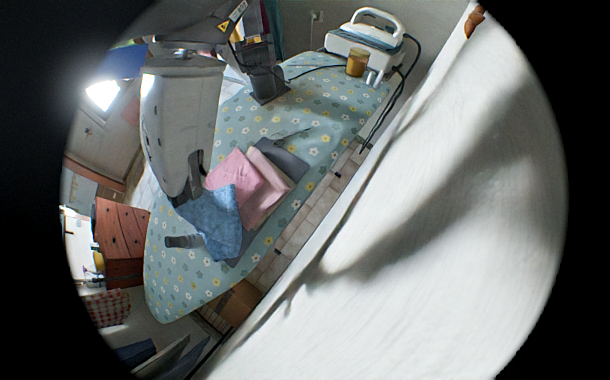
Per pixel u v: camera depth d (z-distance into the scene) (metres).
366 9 0.189
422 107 0.216
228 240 0.208
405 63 0.461
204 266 0.244
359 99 0.354
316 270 0.226
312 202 1.185
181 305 0.210
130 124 0.762
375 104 0.357
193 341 0.559
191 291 0.225
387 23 0.296
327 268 0.183
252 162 0.280
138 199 1.069
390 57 0.321
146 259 0.222
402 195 0.120
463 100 0.068
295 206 0.285
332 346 0.055
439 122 0.110
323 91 0.353
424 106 0.204
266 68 0.234
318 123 0.325
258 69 0.241
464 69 0.066
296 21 0.478
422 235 0.064
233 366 0.121
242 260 0.255
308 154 0.306
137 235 0.643
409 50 0.376
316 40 0.594
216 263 0.248
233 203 0.241
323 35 0.538
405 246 0.073
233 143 0.306
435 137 0.107
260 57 0.208
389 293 0.058
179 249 0.245
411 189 0.109
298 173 0.293
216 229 0.190
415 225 0.076
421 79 0.481
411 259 0.061
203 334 0.725
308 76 0.369
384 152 0.385
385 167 0.259
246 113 0.326
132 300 0.322
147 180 1.135
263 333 0.181
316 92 0.351
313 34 0.553
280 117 0.325
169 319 0.188
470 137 0.053
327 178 1.233
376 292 0.067
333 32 0.326
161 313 0.186
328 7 0.323
